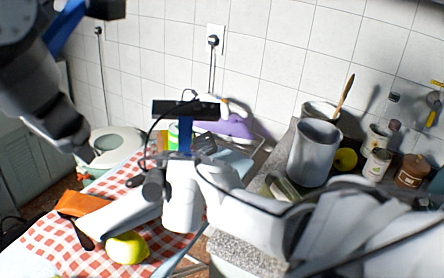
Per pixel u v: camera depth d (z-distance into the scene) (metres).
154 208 0.626
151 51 1.219
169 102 0.492
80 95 1.661
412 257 0.187
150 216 0.606
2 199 1.372
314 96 0.958
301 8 0.841
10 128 1.336
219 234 0.621
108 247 0.542
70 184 1.874
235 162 0.917
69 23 0.303
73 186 1.862
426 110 0.782
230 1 0.942
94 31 1.294
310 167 0.731
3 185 1.360
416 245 0.191
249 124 1.145
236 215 0.350
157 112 0.483
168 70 1.221
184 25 1.077
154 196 0.412
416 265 0.181
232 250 0.588
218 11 0.982
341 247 0.235
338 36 0.826
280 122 1.072
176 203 0.421
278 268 0.557
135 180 0.768
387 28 0.741
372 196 0.263
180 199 0.419
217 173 0.384
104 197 0.728
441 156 0.813
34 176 1.619
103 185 0.764
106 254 0.583
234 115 1.013
